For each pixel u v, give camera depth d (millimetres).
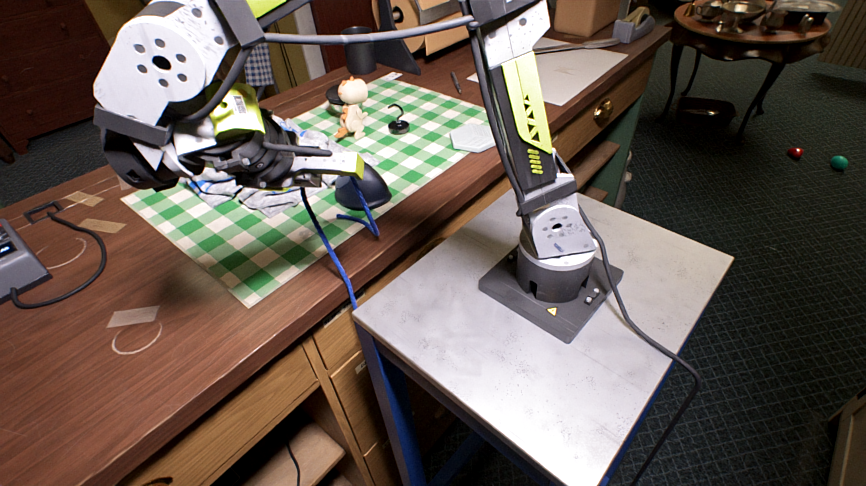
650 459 648
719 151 2598
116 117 328
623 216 706
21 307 630
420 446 1237
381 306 589
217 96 326
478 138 911
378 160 879
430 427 1237
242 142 368
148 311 622
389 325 566
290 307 617
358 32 1206
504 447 479
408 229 730
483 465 1364
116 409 515
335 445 985
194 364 556
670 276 609
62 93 2887
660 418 1451
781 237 2051
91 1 3157
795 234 2062
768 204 2228
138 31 296
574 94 1073
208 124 363
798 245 2009
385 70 1227
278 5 301
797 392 1501
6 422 509
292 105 1087
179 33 301
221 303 627
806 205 2211
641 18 1323
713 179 2400
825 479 1304
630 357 519
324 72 2471
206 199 799
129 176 368
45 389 538
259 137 378
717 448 1377
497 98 376
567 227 492
